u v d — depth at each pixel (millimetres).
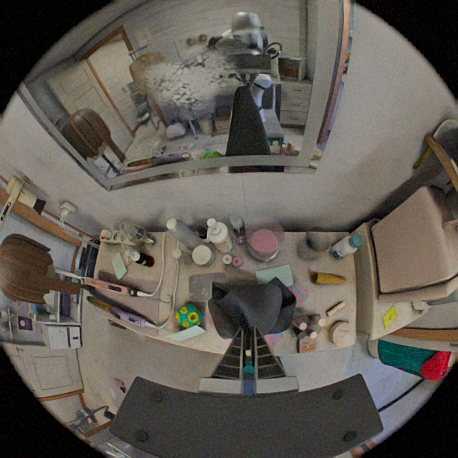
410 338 282
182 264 499
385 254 296
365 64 68
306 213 473
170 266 501
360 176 278
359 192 332
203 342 393
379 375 555
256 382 62
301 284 425
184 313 369
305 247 467
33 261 196
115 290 434
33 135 104
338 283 395
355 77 95
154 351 986
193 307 395
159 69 104
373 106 123
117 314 385
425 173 176
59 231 1176
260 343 103
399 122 119
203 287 461
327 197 379
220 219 554
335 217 478
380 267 313
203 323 418
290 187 361
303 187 354
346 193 348
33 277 180
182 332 367
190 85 132
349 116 159
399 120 116
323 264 437
